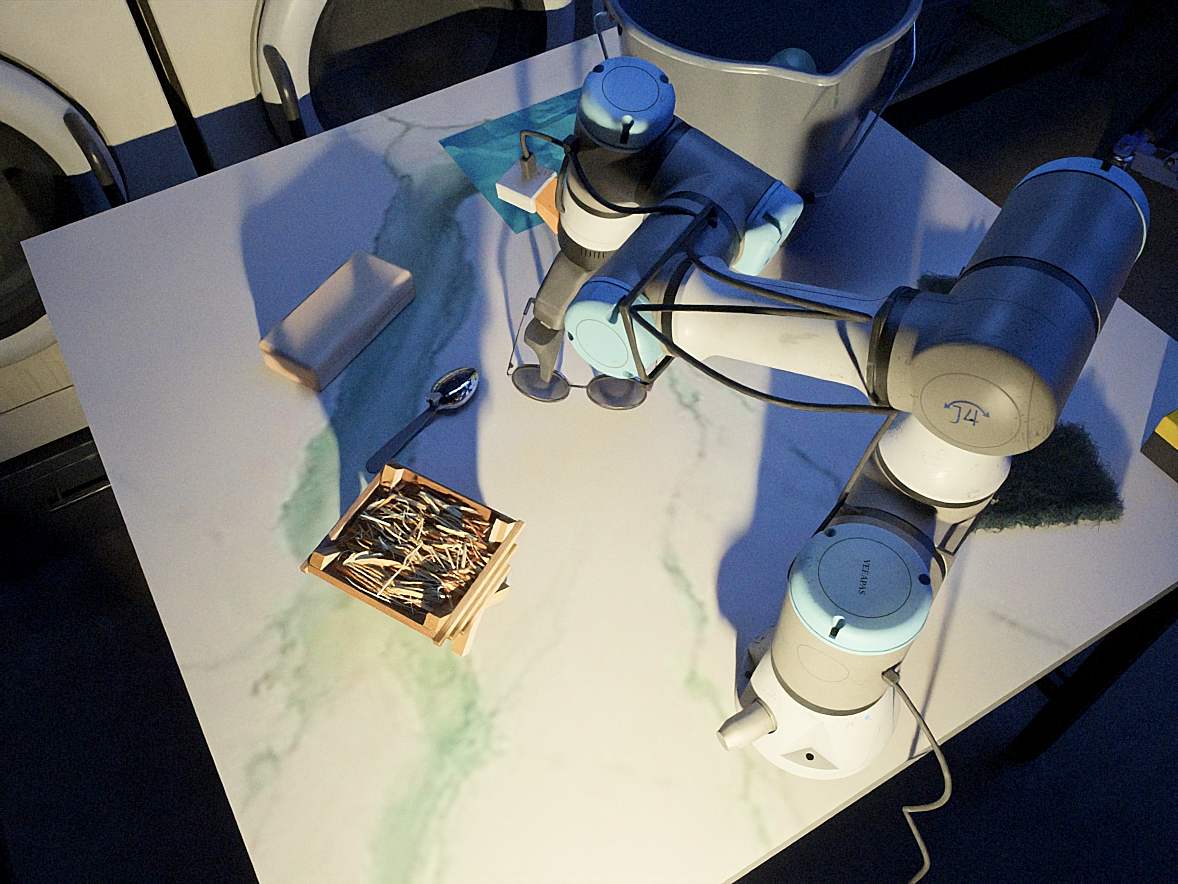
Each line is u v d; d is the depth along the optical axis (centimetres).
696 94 92.8
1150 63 260.9
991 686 81.4
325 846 75.7
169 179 140.7
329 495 95.0
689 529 91.3
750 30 114.2
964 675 82.0
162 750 159.9
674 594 87.4
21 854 151.0
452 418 100.1
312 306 104.6
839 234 114.1
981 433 48.6
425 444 98.3
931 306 49.8
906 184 118.9
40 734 162.3
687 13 111.7
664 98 63.9
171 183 141.2
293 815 77.2
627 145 64.2
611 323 57.9
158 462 98.1
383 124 129.7
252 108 139.6
